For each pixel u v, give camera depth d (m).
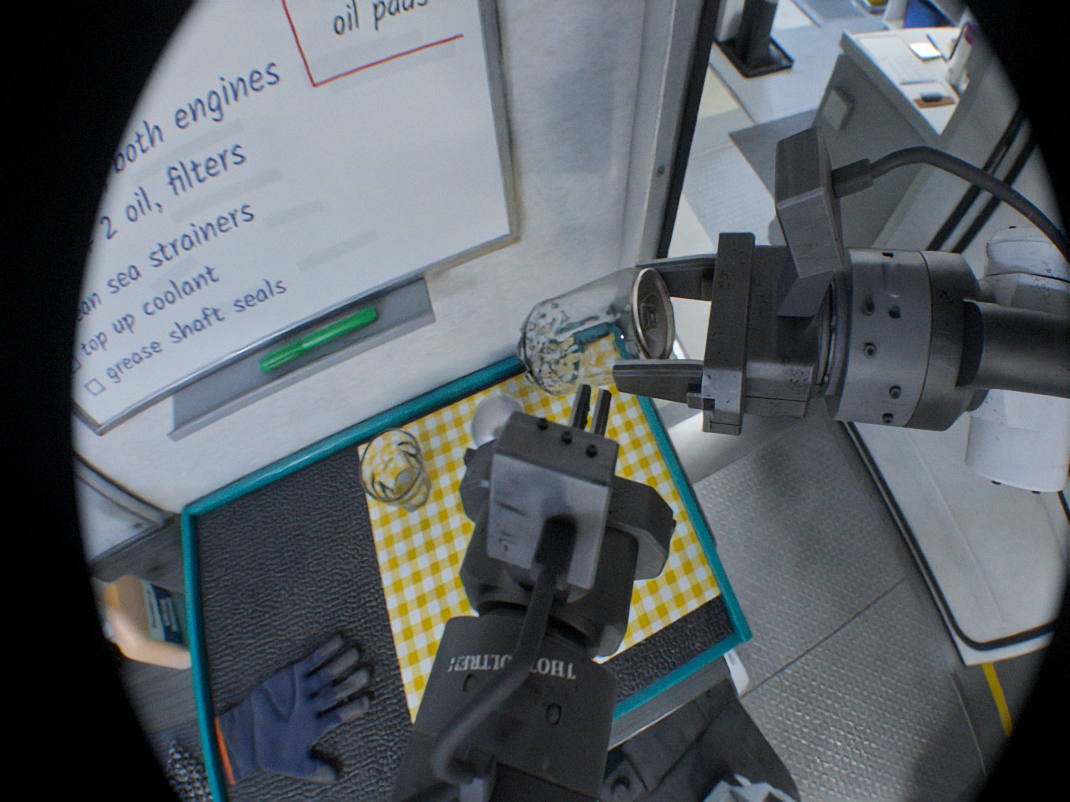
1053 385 0.177
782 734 1.382
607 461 0.149
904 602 1.527
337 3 0.291
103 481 0.497
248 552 0.619
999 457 0.224
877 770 1.328
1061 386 0.175
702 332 1.939
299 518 0.640
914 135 1.228
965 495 1.298
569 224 0.573
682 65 0.407
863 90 1.344
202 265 0.382
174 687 0.616
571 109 0.453
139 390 0.438
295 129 0.341
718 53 2.725
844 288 0.247
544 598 0.127
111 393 0.418
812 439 1.761
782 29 2.870
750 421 1.785
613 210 0.588
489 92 0.395
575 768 0.165
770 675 1.450
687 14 0.369
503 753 0.156
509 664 0.115
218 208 0.354
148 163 0.294
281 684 0.546
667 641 0.585
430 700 0.177
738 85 2.599
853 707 1.405
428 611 0.596
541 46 0.391
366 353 0.584
